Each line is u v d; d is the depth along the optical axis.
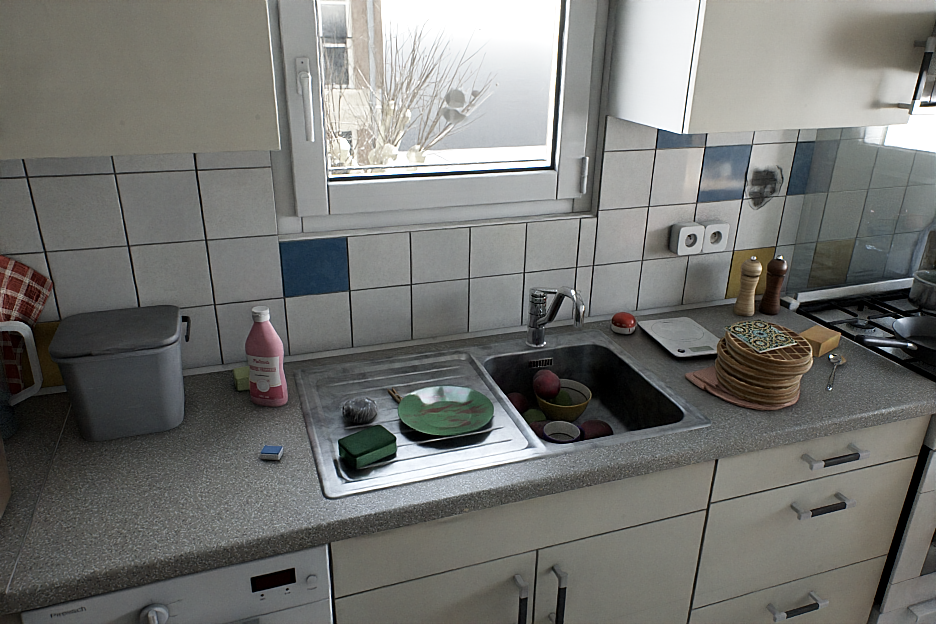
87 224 1.412
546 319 1.672
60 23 1.009
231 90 1.114
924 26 1.526
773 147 1.912
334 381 1.589
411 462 1.308
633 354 1.737
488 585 1.367
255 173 1.483
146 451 1.317
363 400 1.447
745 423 1.450
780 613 1.679
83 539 1.098
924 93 2.018
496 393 1.544
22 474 1.247
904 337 1.738
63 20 1.009
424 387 1.572
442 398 1.505
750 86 1.435
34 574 1.030
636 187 1.812
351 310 1.674
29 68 1.017
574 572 1.435
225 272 1.540
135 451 1.316
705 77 1.392
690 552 1.536
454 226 1.691
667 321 1.881
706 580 1.592
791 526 1.623
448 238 1.688
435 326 1.767
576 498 1.359
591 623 1.513
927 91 2.019
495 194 1.700
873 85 1.540
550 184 1.740
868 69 1.519
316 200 1.560
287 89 1.455
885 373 1.671
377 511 1.170
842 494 1.642
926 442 1.669
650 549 1.488
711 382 1.561
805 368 1.465
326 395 1.531
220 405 1.474
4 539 1.096
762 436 1.414
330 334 1.679
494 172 1.705
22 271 1.401
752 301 1.965
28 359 1.471
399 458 1.319
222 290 1.552
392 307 1.706
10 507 1.165
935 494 1.724
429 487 1.231
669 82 1.463
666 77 1.471
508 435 1.398
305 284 1.611
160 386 1.336
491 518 1.304
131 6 1.029
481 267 1.748
